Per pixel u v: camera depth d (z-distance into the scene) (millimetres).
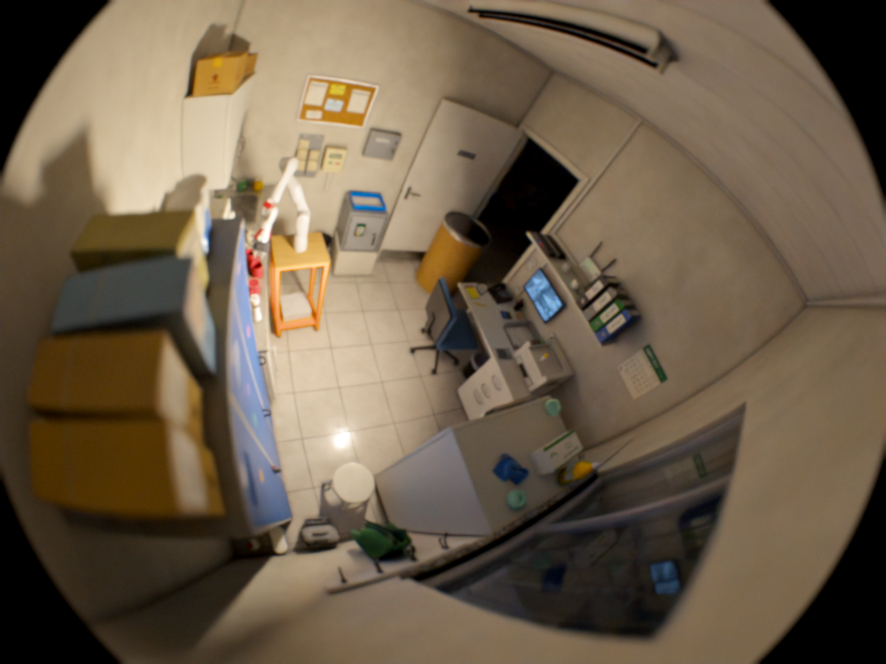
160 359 292
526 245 5537
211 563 877
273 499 888
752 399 568
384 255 3568
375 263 3561
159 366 286
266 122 1787
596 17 446
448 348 2665
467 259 3176
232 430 489
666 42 337
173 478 225
